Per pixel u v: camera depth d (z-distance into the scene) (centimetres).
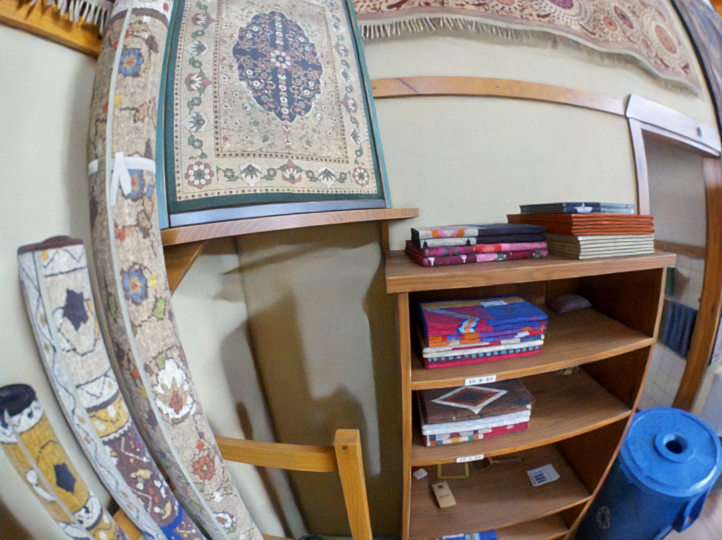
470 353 61.0
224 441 55.1
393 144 93.2
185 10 43.0
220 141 52.9
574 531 98.6
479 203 94.1
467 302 73.6
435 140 91.6
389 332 105.3
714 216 84.4
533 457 92.9
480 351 60.5
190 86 47.3
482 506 76.4
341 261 102.1
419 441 68.7
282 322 108.3
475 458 60.0
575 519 65.7
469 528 68.4
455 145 91.2
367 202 77.4
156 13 27.5
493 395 67.7
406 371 57.2
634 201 85.9
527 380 87.0
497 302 70.0
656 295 49.9
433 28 78.2
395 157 94.0
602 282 75.3
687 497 34.4
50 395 27.1
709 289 93.6
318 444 118.2
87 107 35.1
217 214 52.9
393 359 107.1
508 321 58.3
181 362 39.8
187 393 39.8
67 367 21.6
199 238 48.4
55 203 31.7
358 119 76.9
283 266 104.2
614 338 57.0
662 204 145.4
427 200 95.7
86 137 36.8
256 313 108.6
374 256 100.7
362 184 77.4
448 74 86.3
